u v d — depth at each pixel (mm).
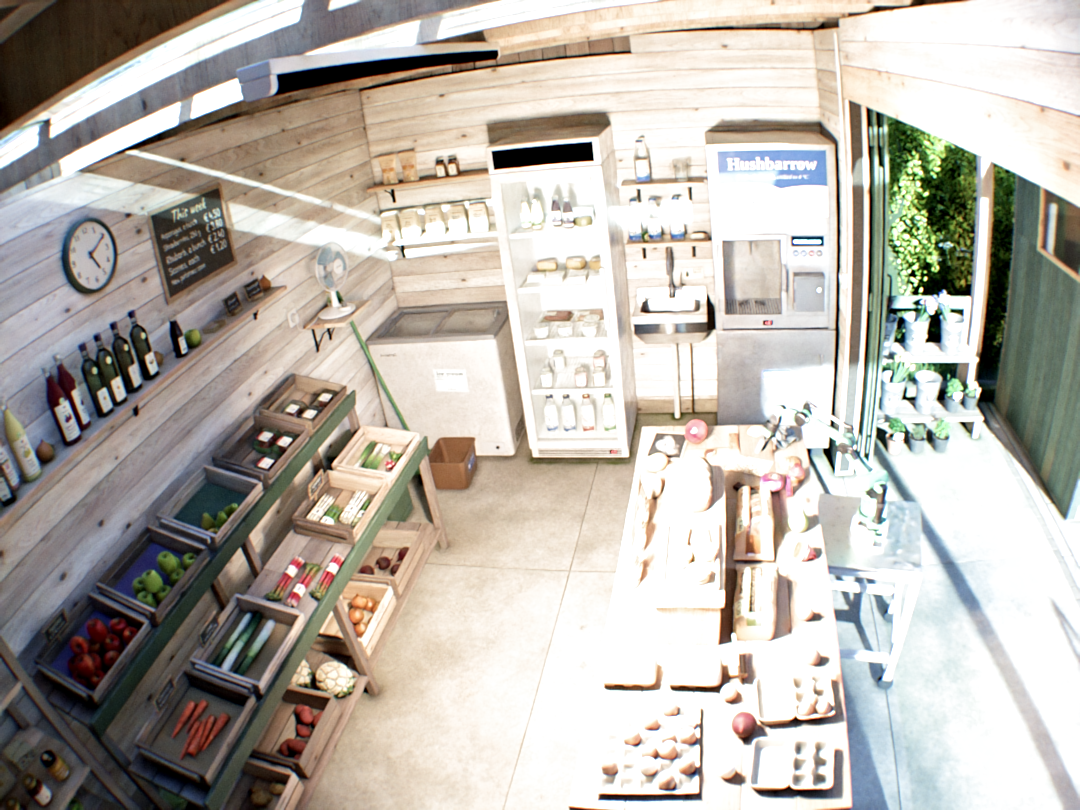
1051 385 3384
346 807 2337
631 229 4166
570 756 2515
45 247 1908
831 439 4113
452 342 4222
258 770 2274
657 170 4108
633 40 3752
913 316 4196
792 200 3438
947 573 3033
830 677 1743
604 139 3694
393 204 4528
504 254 3867
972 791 1948
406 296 4831
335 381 4027
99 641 1820
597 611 3251
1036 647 2457
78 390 2020
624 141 4062
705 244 4069
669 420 4753
